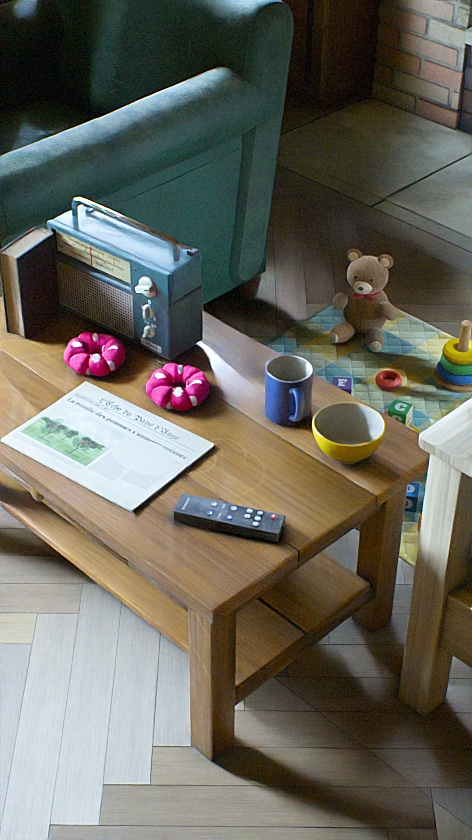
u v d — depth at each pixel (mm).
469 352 2940
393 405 2770
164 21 2959
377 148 3970
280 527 1949
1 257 2298
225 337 2393
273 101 2890
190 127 2743
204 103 2771
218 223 2983
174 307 2257
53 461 2090
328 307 3245
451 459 1847
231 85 2822
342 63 4168
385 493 2056
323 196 3728
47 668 2297
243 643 2168
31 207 2513
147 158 2683
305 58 4136
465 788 2100
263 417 2199
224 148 2885
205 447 2123
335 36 4082
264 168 2992
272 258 3445
